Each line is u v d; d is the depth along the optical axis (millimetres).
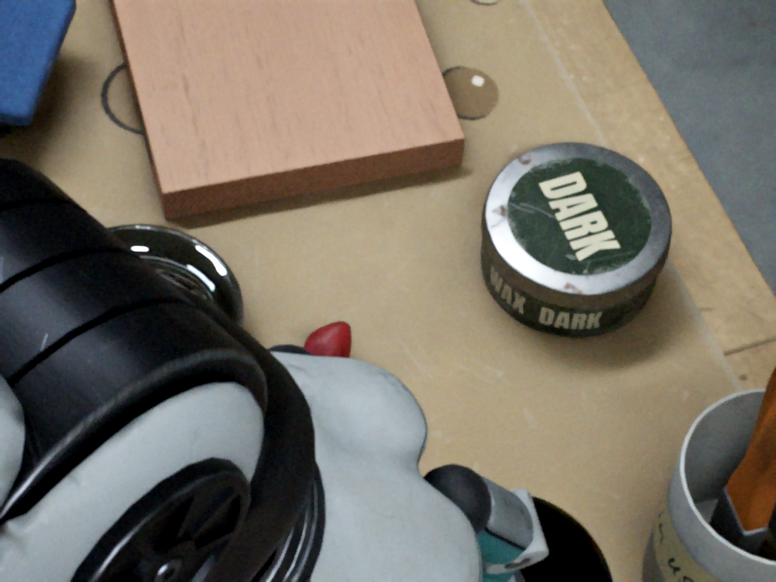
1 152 1093
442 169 1102
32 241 315
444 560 445
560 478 997
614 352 1041
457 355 1034
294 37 1119
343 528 426
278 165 1068
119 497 300
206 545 326
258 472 354
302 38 1119
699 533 871
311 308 1046
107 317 308
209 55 1109
